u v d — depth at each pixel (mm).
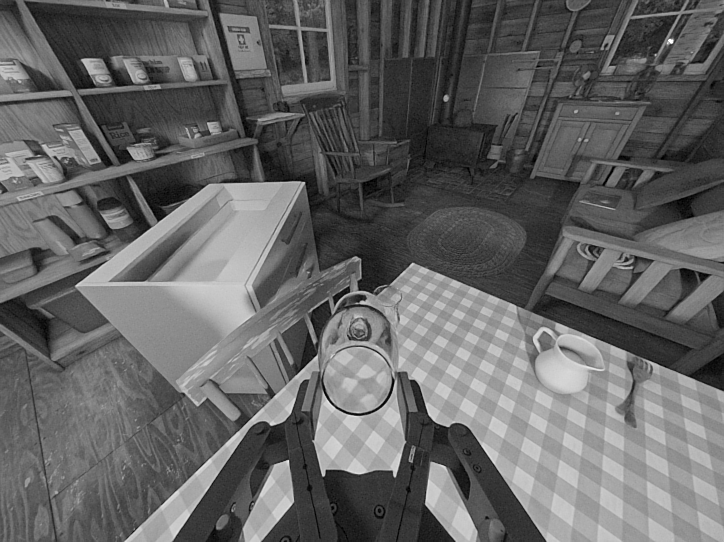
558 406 457
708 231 1081
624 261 1285
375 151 2702
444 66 3628
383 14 2779
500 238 2230
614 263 1246
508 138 3562
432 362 533
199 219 1404
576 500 359
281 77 16151
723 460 388
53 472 1028
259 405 1202
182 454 1060
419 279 738
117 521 907
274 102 2156
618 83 2824
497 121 3549
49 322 1534
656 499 357
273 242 991
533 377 500
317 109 2384
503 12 3117
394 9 2933
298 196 1353
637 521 341
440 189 3145
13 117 1197
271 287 963
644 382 484
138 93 1485
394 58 2970
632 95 2594
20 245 1357
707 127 2599
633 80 2585
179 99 1637
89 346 1453
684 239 1124
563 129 2892
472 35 3406
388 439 427
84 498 961
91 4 1084
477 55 3334
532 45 3099
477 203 2799
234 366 479
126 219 1414
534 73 3207
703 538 327
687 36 3102
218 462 411
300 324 1366
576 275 1316
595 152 2819
